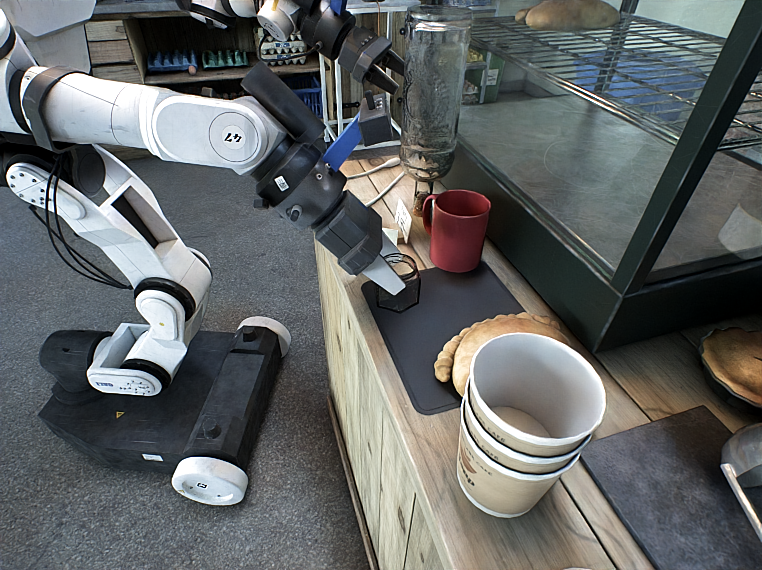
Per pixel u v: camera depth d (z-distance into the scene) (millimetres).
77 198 853
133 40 2604
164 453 1211
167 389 1364
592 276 497
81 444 1275
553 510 403
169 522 1230
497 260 685
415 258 687
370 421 780
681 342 559
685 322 542
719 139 353
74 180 860
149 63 2717
